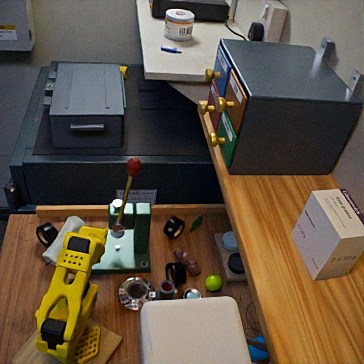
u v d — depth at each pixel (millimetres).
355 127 556
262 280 446
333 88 538
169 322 309
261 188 569
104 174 1054
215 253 903
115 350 696
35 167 1004
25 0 1226
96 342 678
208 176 1113
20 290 767
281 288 440
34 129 1097
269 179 587
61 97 1024
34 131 1090
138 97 1292
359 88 536
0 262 810
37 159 1002
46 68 1419
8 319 716
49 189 1066
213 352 294
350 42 561
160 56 871
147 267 828
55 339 527
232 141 554
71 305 544
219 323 314
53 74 1119
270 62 576
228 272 848
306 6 692
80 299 556
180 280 793
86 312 594
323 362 376
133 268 822
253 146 548
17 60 1472
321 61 610
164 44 927
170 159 1068
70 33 1430
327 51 613
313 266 451
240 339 306
